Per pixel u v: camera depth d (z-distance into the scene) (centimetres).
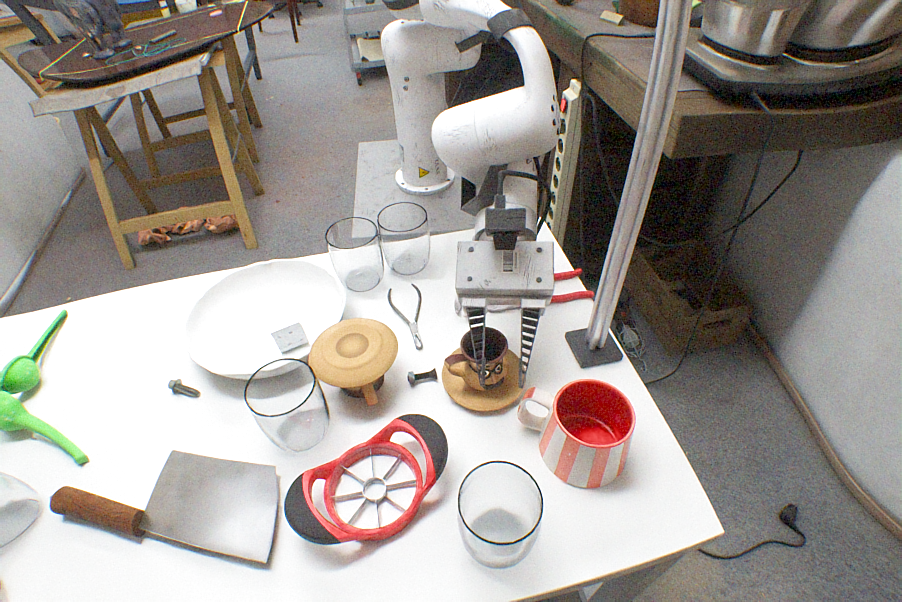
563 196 137.5
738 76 77.7
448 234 87.8
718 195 163.2
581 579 48.2
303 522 47.7
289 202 222.1
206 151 260.6
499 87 200.4
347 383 57.8
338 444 59.9
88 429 61.8
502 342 60.7
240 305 75.5
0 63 211.6
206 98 167.7
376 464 57.9
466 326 72.3
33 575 48.9
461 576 49.1
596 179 149.2
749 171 145.2
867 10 78.2
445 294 77.2
